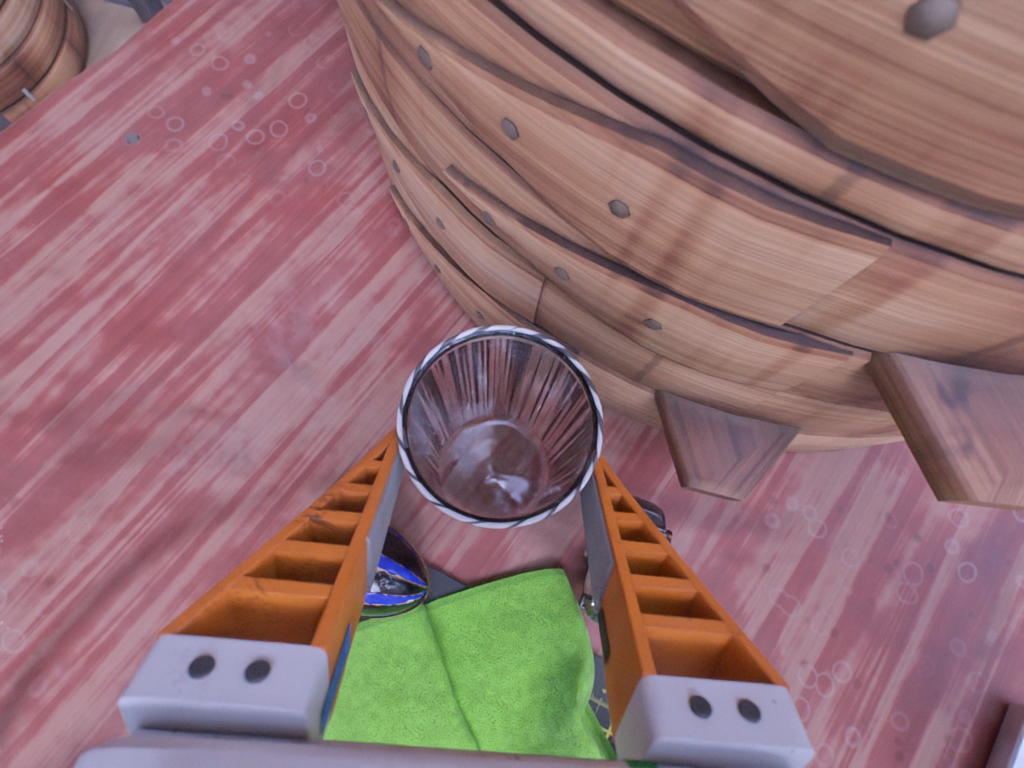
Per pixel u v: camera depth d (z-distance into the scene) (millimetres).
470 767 87
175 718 95
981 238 105
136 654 273
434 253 284
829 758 283
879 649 298
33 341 308
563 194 149
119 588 280
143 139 344
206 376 310
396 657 267
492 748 264
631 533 155
